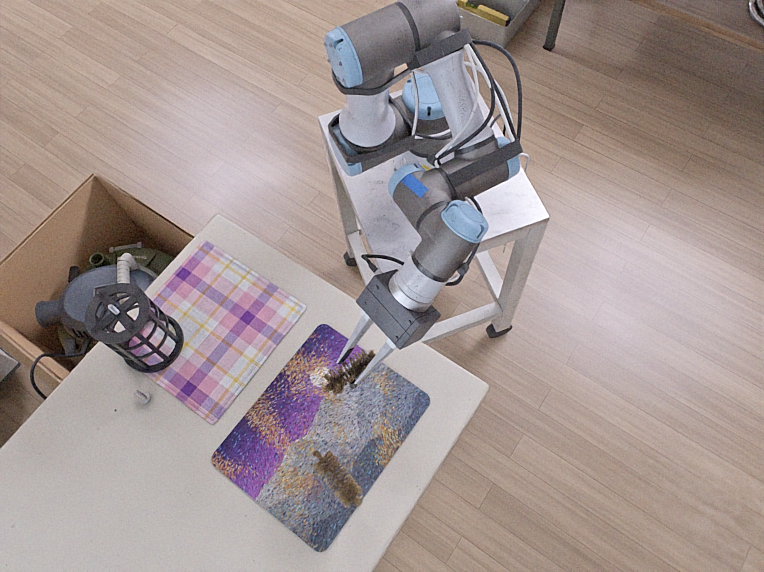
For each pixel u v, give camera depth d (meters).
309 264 1.847
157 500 0.984
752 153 1.924
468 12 2.096
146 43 2.270
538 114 2.034
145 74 2.205
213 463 1.001
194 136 2.075
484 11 2.179
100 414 1.049
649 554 1.469
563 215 1.869
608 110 2.025
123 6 2.358
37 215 1.976
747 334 1.681
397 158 1.167
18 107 2.173
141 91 2.173
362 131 0.955
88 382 1.074
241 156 2.029
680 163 1.923
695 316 1.711
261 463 0.996
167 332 1.035
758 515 1.492
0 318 1.469
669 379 1.642
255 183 1.981
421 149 1.091
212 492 0.985
